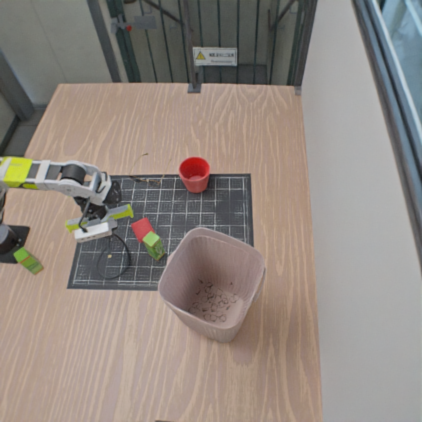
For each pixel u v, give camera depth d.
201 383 0.948
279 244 1.158
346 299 0.768
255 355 0.981
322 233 1.034
